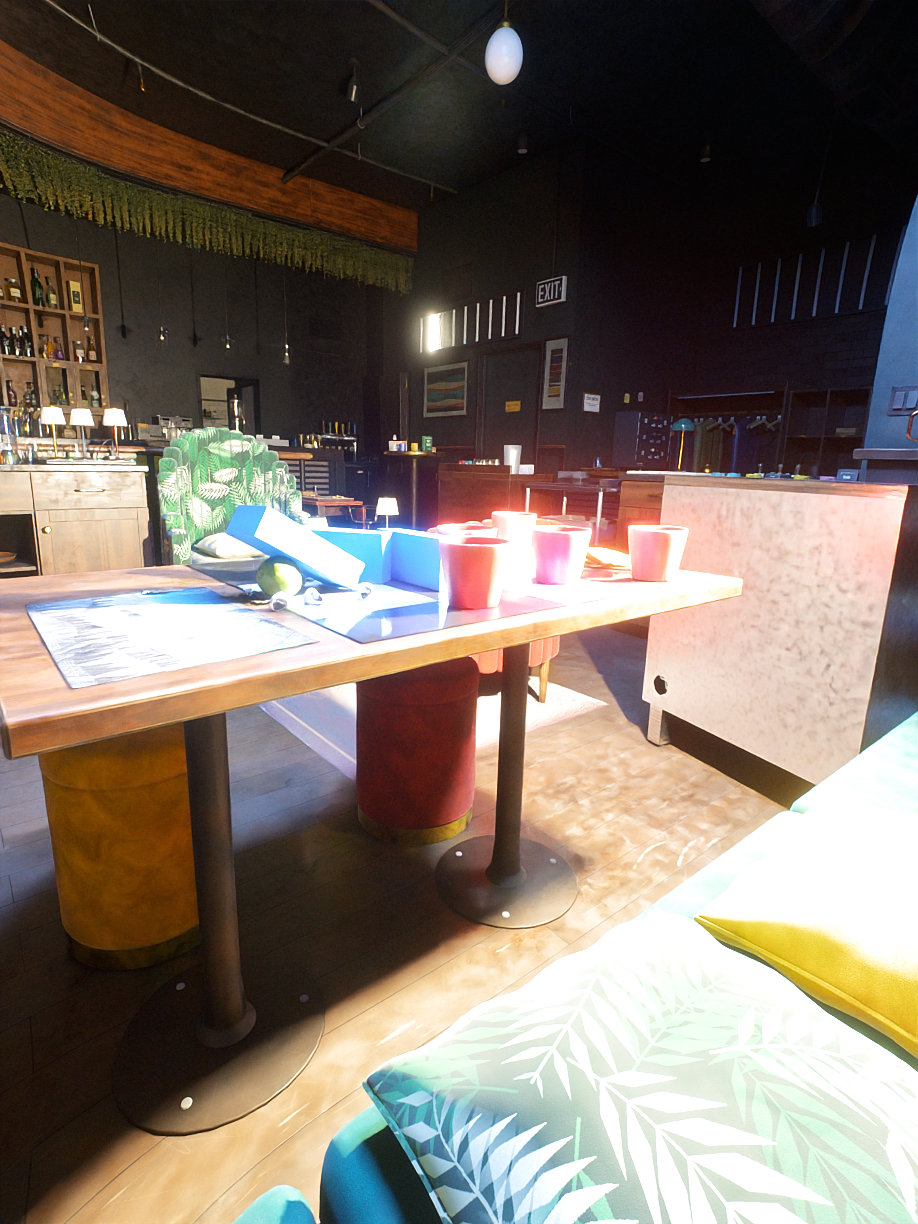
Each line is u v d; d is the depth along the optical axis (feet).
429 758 5.122
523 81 14.654
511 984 3.928
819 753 5.457
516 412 20.438
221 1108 3.114
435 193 20.918
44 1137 3.088
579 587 3.603
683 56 13.934
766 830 2.946
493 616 2.856
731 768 6.848
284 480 11.666
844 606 5.162
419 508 24.361
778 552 5.674
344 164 18.958
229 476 11.813
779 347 19.855
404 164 18.875
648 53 13.796
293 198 19.737
